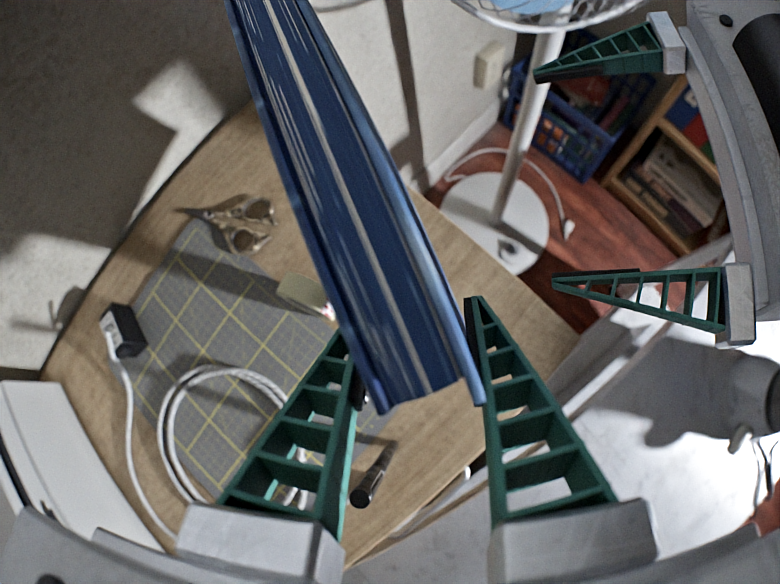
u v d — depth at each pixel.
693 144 0.650
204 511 0.054
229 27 0.332
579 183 1.078
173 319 0.376
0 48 0.151
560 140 0.989
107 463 0.361
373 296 0.068
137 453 0.357
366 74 0.568
